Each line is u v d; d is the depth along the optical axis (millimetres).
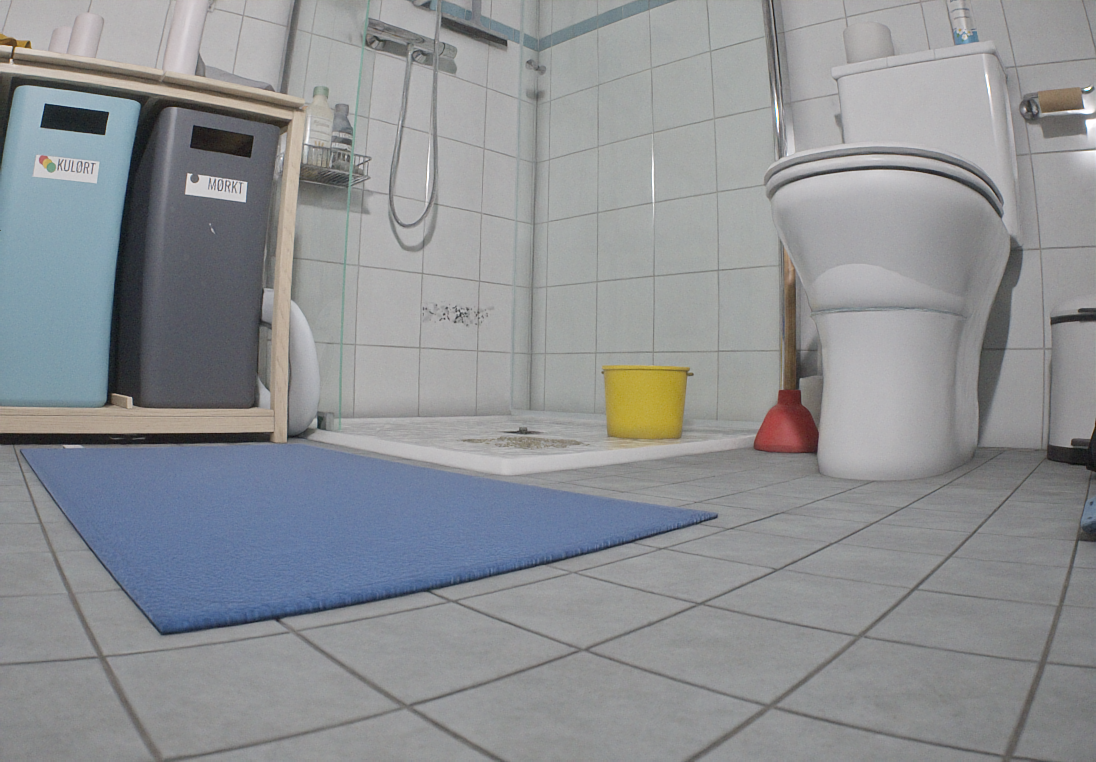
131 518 507
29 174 920
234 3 1495
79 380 1006
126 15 1303
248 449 1064
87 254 1007
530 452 1152
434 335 1953
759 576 445
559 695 267
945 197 810
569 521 610
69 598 315
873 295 875
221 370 1192
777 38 1553
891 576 422
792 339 1320
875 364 894
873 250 858
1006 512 602
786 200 927
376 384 1824
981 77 1105
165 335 1115
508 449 1194
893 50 1299
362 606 371
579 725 240
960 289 891
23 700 195
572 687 276
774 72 1534
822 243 904
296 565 425
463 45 2006
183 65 1074
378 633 331
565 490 822
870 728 220
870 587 401
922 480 858
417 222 1787
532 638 335
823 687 262
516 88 2158
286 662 283
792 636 328
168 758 186
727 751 215
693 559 496
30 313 940
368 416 1807
